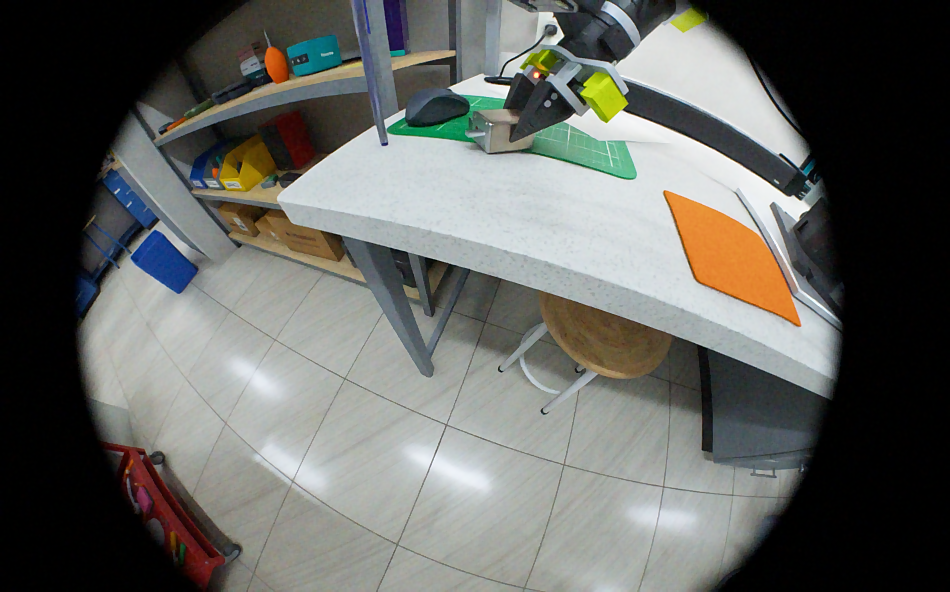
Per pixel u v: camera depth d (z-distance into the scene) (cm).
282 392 84.1
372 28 22.5
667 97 29.0
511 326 99.6
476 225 14.9
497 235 14.4
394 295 38.6
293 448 73.2
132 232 152.4
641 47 32.0
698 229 15.1
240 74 61.9
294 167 80.3
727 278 12.4
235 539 51.5
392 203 16.3
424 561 55.9
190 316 103.0
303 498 64.1
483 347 94.9
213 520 53.4
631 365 37.6
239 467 66.8
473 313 103.2
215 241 116.2
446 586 51.4
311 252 104.6
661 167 21.7
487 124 18.1
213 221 110.6
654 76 36.0
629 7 9.1
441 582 52.1
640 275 12.8
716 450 59.6
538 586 50.1
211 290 112.7
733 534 45.5
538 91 15.0
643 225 15.4
